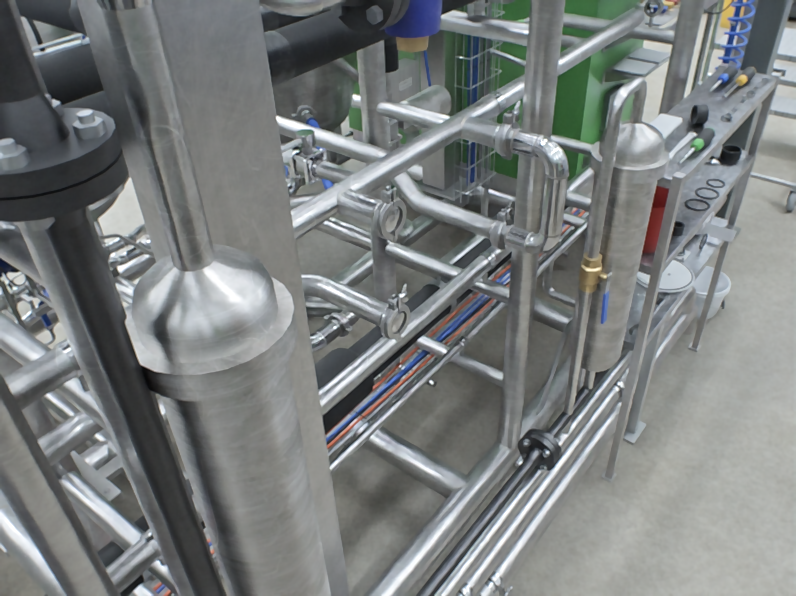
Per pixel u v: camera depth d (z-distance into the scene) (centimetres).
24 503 57.3
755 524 194.4
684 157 152.0
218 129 66.4
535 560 187.9
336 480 211.4
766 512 197.3
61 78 89.5
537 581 183.1
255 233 75.3
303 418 95.5
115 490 175.1
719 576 182.4
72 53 91.5
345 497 206.3
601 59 251.7
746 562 185.3
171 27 58.6
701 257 206.4
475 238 270.7
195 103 63.2
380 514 201.2
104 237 213.1
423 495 205.9
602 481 207.7
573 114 259.5
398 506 203.1
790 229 313.7
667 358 249.2
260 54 67.1
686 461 212.5
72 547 62.6
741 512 197.6
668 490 204.4
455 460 215.9
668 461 212.8
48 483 58.2
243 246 74.6
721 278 267.0
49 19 99.3
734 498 201.4
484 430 225.2
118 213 346.3
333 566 118.9
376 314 116.0
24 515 58.3
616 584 181.6
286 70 95.1
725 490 203.7
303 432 96.7
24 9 102.2
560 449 161.3
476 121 126.7
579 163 270.7
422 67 272.1
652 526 195.0
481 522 147.3
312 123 229.5
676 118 162.6
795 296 275.0
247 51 65.8
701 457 213.6
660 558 187.1
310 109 237.3
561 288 284.5
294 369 89.8
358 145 155.5
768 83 189.0
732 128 168.4
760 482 205.5
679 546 189.8
